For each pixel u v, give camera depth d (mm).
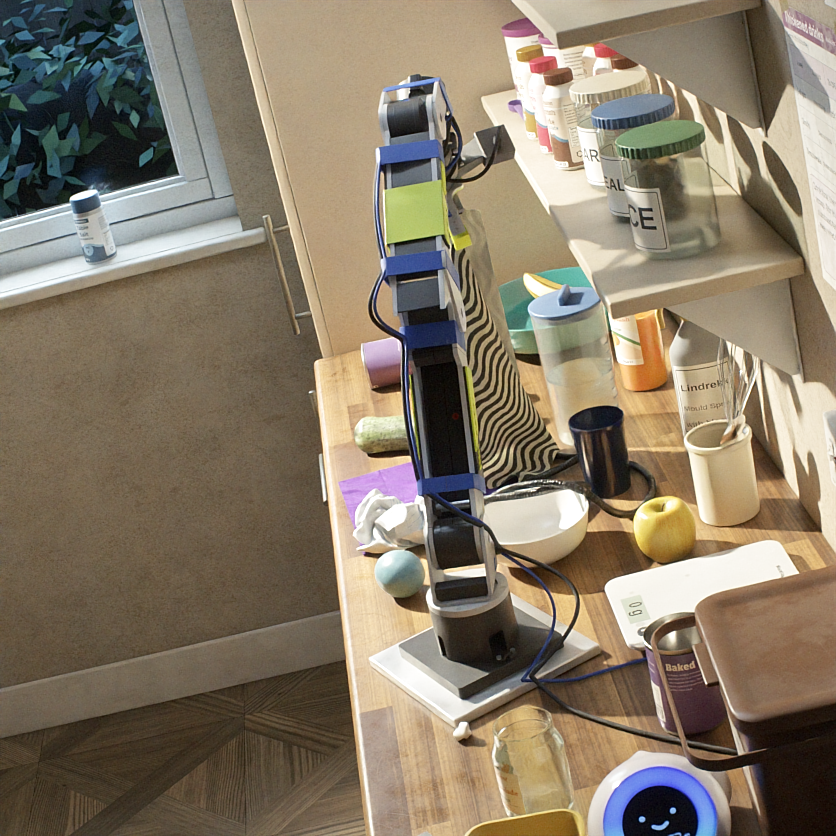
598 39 1782
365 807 1828
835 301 1802
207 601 3857
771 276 1896
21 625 3839
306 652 3909
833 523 2059
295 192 2960
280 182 2953
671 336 2816
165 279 3575
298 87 2893
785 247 1933
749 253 1940
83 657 3882
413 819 1785
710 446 2236
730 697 1476
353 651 2128
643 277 1943
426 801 1809
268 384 3680
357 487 2554
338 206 2976
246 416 3702
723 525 2202
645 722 1852
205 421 3699
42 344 3603
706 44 1883
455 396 2052
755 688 1485
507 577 2212
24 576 3795
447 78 2910
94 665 3892
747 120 1919
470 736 1903
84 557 3791
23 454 3688
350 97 2907
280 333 3641
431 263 1994
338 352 3074
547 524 2282
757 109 1915
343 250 3006
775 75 1813
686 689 1782
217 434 3711
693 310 1998
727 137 2130
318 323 3052
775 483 2278
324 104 2908
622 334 2608
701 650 1560
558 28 1792
